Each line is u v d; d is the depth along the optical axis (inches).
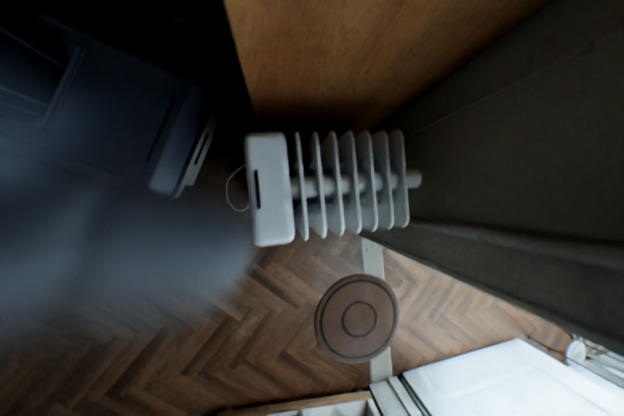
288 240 15.76
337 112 22.94
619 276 9.57
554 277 11.89
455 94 17.78
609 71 9.71
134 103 25.52
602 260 9.74
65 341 33.18
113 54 24.99
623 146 9.52
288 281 40.04
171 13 35.23
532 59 12.45
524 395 38.34
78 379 33.61
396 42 12.74
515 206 14.10
